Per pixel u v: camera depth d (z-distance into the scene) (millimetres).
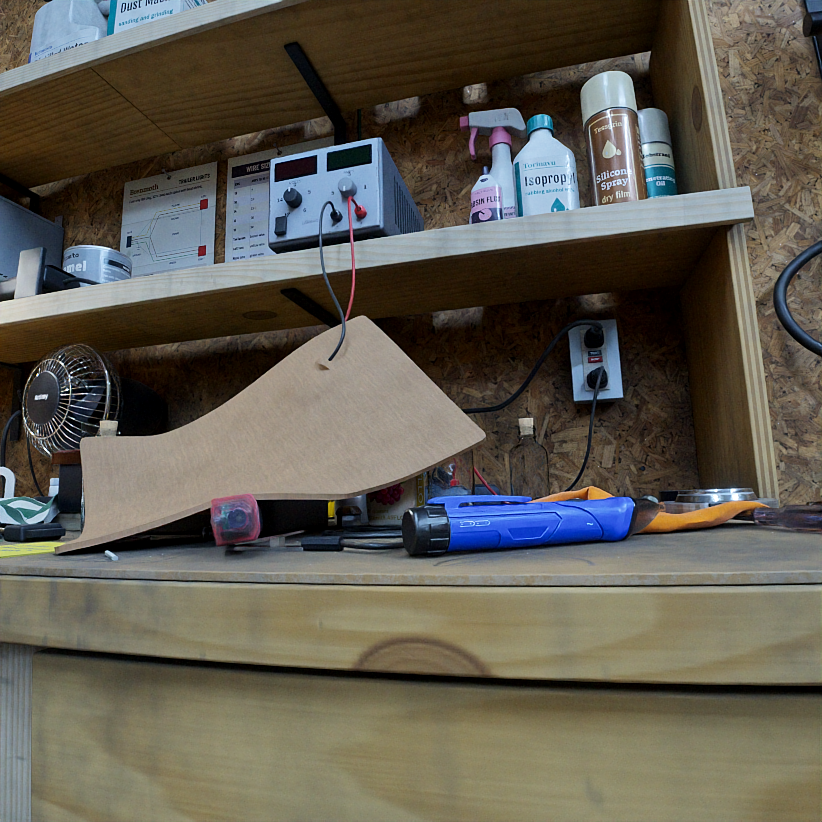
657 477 763
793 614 177
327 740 225
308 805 223
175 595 237
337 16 738
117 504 430
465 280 721
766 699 187
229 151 1028
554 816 199
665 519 327
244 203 997
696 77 604
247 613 228
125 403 855
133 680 252
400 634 210
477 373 849
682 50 646
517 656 198
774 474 520
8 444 1076
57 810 254
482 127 809
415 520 257
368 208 634
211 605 232
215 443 483
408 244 621
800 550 227
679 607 187
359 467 406
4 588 263
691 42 607
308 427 461
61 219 1116
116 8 864
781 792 181
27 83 805
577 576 200
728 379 591
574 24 762
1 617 261
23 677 289
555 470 800
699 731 191
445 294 771
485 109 904
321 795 222
